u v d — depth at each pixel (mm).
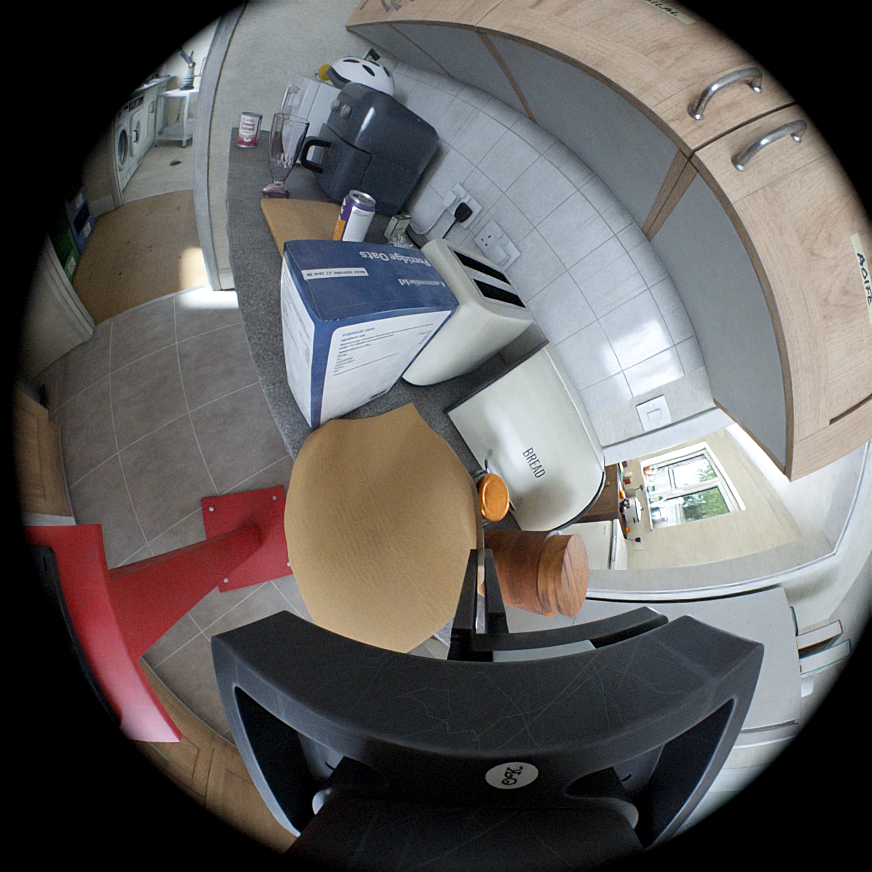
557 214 356
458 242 538
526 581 215
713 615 299
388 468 231
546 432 336
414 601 127
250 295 191
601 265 359
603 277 369
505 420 334
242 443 662
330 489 191
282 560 616
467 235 511
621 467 2095
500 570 252
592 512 1739
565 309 460
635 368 408
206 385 579
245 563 502
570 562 213
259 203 209
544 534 259
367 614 129
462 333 242
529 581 212
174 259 409
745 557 315
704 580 414
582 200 307
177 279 447
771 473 591
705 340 250
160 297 372
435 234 565
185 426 474
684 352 315
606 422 515
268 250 219
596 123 120
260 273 206
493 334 280
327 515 176
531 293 493
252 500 618
